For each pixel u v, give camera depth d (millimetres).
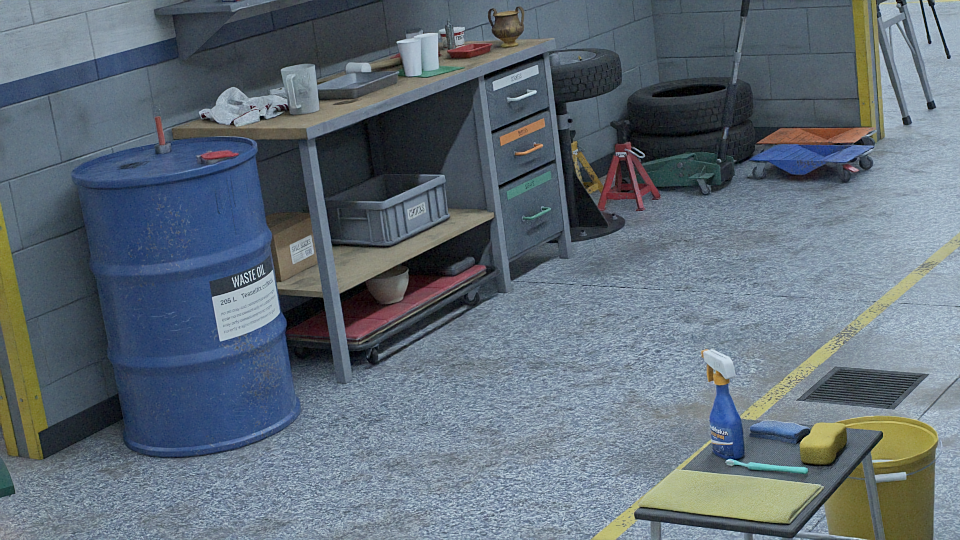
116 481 5138
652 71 8584
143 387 5244
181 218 5071
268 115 5725
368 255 6049
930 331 5485
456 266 6354
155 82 5743
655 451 4817
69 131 5441
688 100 7933
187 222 5078
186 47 5788
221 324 5184
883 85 9477
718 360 3573
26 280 5325
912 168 7577
